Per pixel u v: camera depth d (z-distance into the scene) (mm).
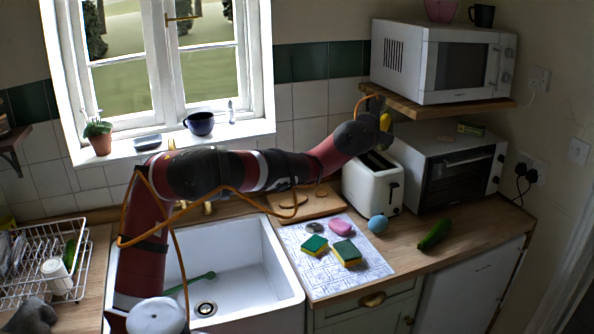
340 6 1298
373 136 958
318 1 1263
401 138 1344
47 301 926
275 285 1294
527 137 1272
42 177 1176
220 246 1377
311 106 1442
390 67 1277
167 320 419
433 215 1335
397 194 1282
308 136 1496
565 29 991
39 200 1205
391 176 1246
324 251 1174
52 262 927
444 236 1217
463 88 1176
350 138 899
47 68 1031
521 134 1301
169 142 1107
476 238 1194
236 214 1377
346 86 1455
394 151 1388
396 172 1254
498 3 1253
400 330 1295
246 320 953
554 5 1006
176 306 442
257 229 1402
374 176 1237
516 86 1278
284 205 1363
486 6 1174
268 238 1267
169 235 1282
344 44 1373
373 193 1255
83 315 896
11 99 1019
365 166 1296
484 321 1479
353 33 1364
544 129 1182
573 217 1095
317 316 1076
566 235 1132
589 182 1014
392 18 1333
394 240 1213
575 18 943
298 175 867
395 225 1290
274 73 1332
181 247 1321
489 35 1116
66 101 1201
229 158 670
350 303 1115
